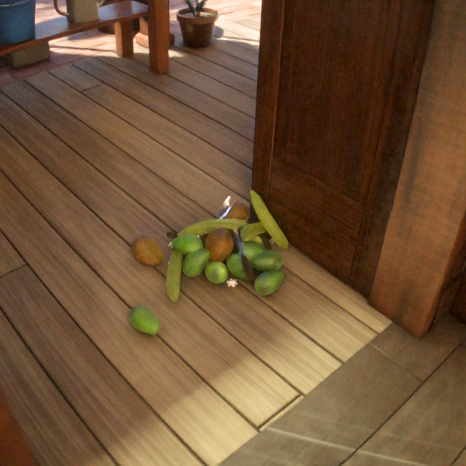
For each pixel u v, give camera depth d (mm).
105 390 1164
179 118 2155
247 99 2314
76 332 1288
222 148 1981
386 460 1052
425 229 1156
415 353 1276
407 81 1047
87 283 1420
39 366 1203
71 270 1455
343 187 1322
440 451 1065
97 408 1126
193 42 2782
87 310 1346
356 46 1106
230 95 2340
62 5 3504
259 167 1521
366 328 1336
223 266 1414
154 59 2464
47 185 1766
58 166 1859
